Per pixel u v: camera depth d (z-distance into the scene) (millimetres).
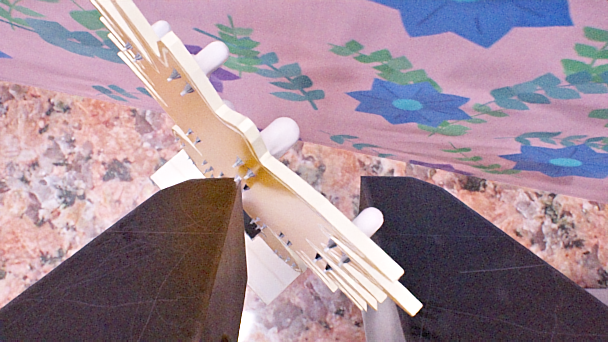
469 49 176
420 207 83
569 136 238
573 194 343
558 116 218
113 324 57
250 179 82
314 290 327
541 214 346
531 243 341
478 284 64
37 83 334
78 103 344
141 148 340
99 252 71
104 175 334
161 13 195
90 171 334
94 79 300
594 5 137
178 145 341
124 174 335
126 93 316
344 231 52
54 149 336
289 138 73
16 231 323
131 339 55
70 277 66
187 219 80
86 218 328
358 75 217
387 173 346
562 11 143
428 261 68
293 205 65
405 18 164
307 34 189
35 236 323
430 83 211
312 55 207
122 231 77
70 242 324
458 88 210
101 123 342
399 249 71
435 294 62
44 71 303
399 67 201
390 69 205
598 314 58
